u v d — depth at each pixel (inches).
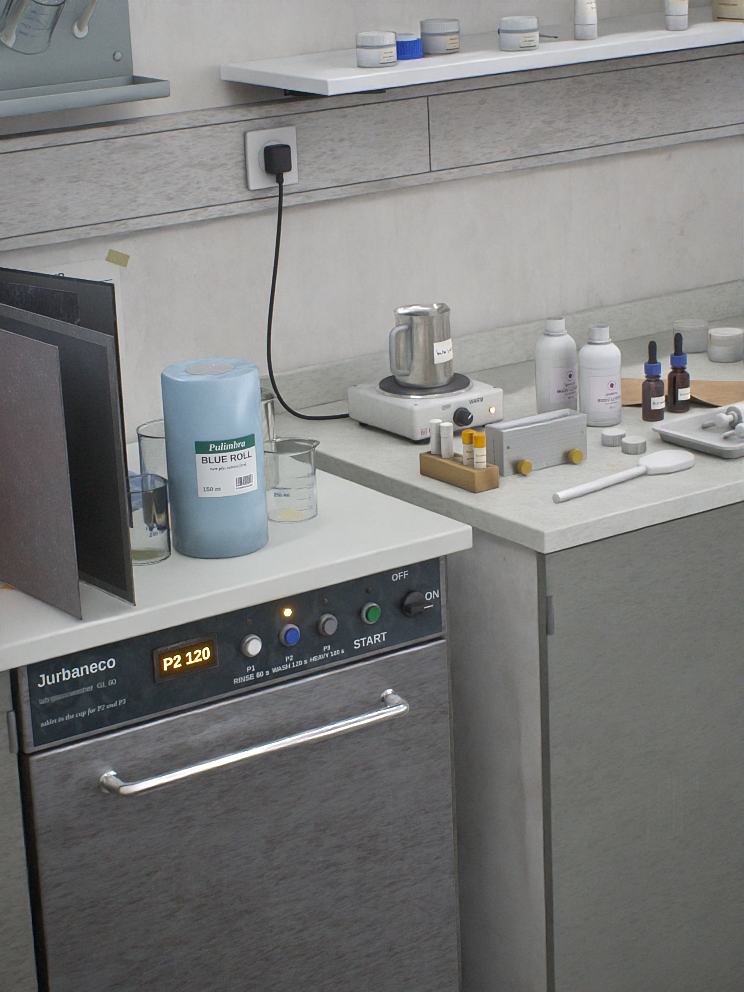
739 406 134.10
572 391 138.91
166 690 112.59
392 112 141.95
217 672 114.04
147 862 113.99
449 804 124.07
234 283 140.31
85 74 130.98
